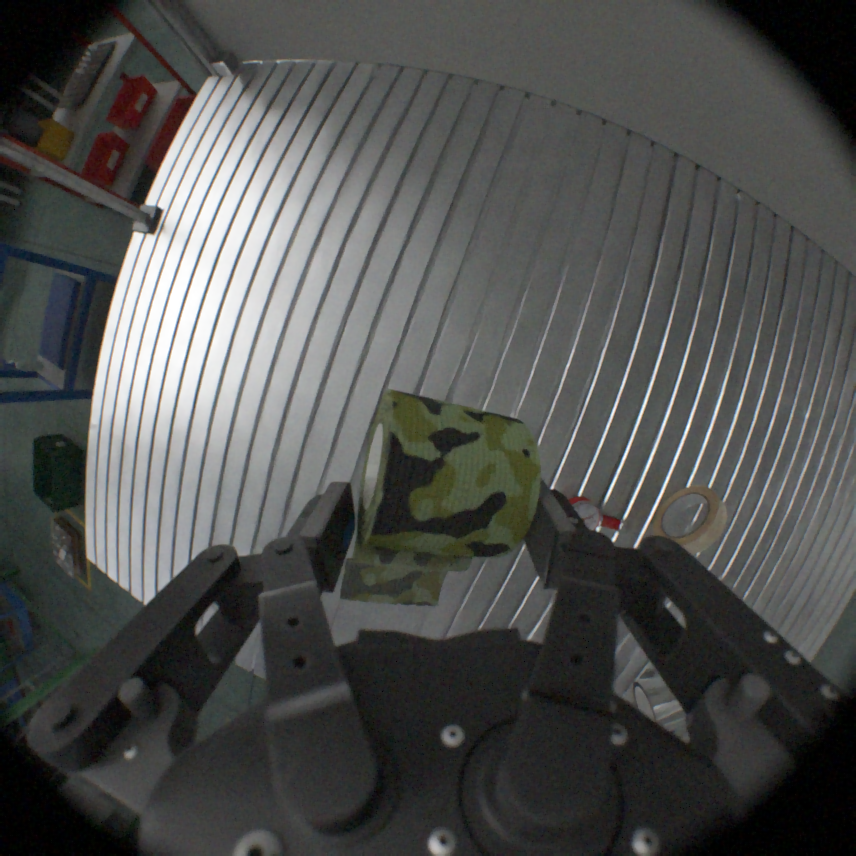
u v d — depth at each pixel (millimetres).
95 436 550
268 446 495
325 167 452
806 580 405
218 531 525
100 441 549
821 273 352
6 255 799
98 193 365
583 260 415
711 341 405
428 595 150
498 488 94
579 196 405
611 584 59
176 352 503
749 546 416
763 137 258
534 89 381
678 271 406
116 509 560
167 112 1196
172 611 54
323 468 488
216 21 333
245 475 519
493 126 407
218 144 459
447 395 457
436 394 458
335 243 454
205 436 509
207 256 480
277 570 70
